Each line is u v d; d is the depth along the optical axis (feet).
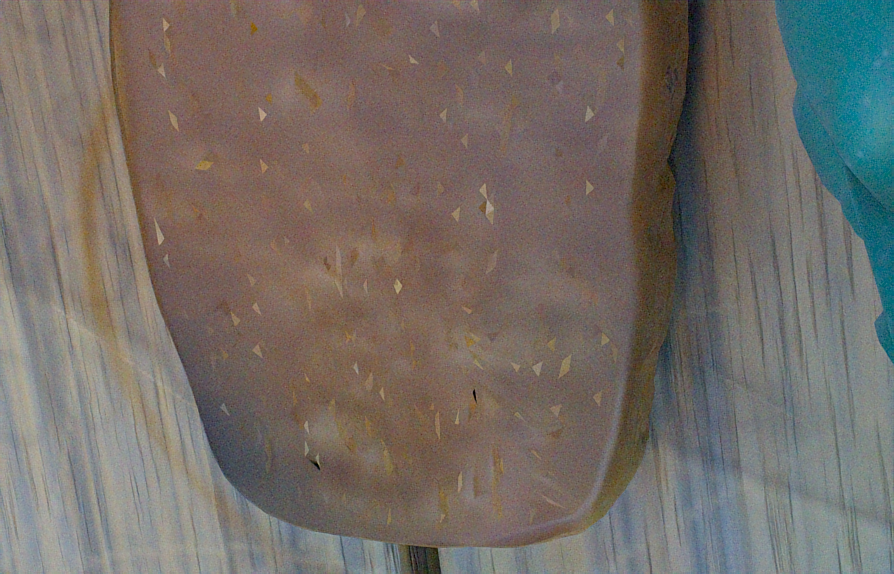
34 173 0.538
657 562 0.479
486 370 0.429
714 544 0.469
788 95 0.424
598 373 0.417
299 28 0.425
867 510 0.446
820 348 0.439
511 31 0.403
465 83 0.411
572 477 0.427
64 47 0.519
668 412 0.464
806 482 0.451
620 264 0.407
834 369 0.439
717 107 0.433
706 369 0.455
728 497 0.463
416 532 0.451
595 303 0.413
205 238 0.454
